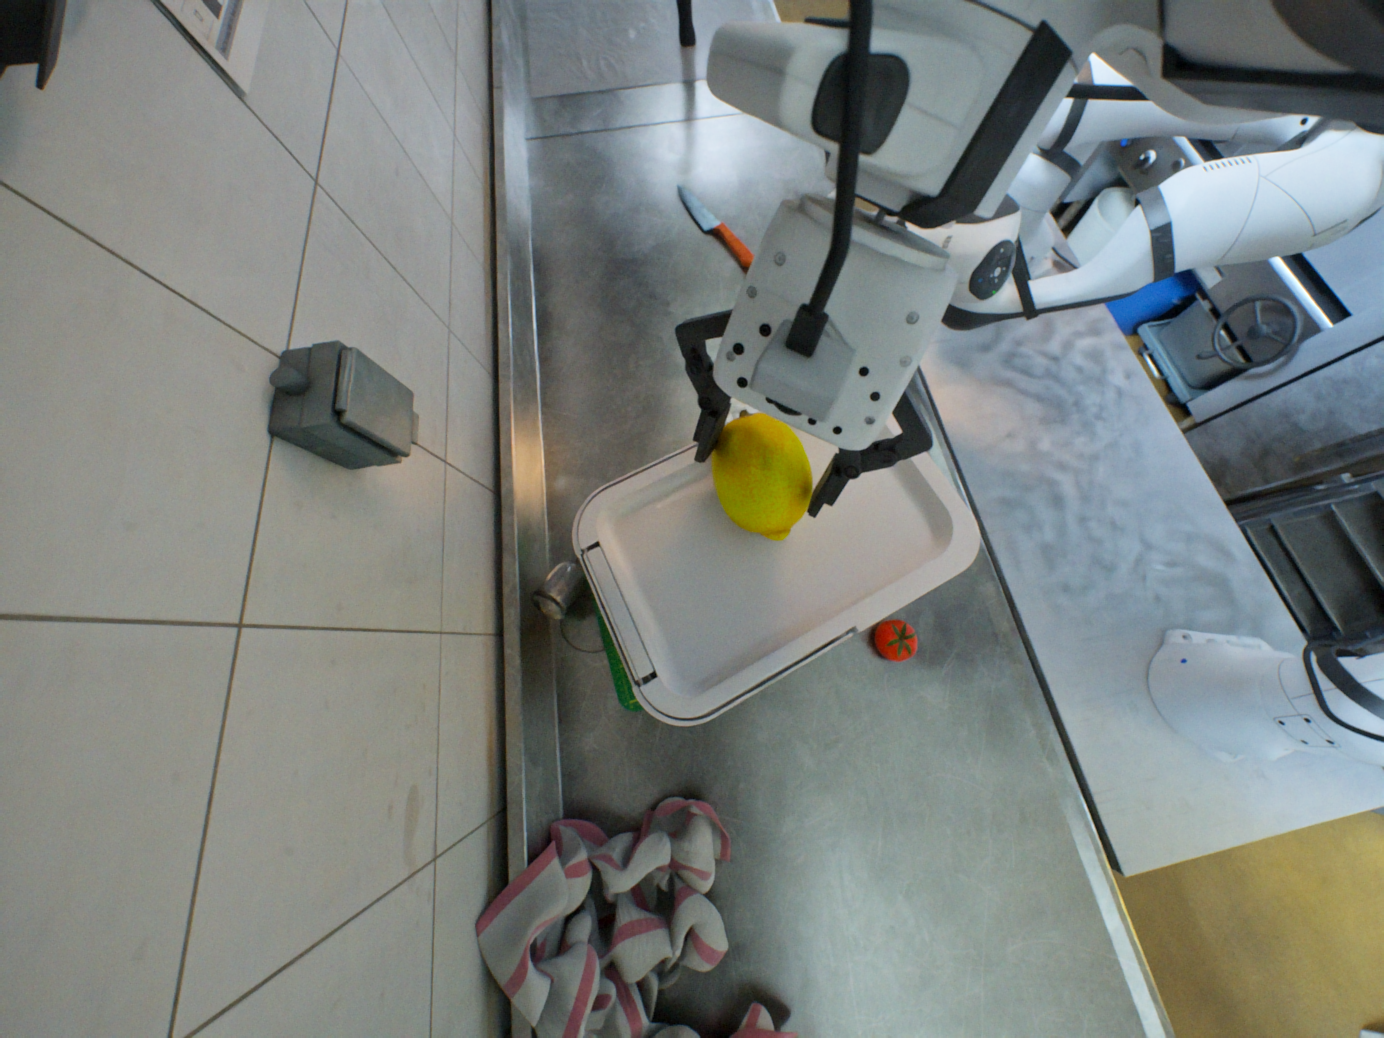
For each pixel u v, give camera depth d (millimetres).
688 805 546
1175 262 528
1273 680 543
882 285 195
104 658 213
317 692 316
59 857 188
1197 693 621
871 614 321
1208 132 588
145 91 276
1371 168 441
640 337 820
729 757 593
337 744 324
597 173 963
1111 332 906
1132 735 659
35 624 193
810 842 563
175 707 236
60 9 194
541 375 790
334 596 344
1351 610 1190
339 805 317
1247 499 1683
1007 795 582
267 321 330
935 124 145
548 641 631
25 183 215
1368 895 1278
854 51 123
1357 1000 1200
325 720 318
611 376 791
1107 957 528
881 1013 509
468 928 424
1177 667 658
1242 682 574
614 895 514
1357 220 458
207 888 235
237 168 328
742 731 604
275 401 320
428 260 571
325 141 425
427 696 425
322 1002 282
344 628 349
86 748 202
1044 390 859
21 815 181
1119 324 1881
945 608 662
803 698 619
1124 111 600
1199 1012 1189
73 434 216
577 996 427
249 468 297
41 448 205
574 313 837
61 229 225
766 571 345
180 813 230
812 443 382
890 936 532
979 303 637
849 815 573
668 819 562
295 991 268
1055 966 524
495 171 821
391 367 460
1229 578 740
